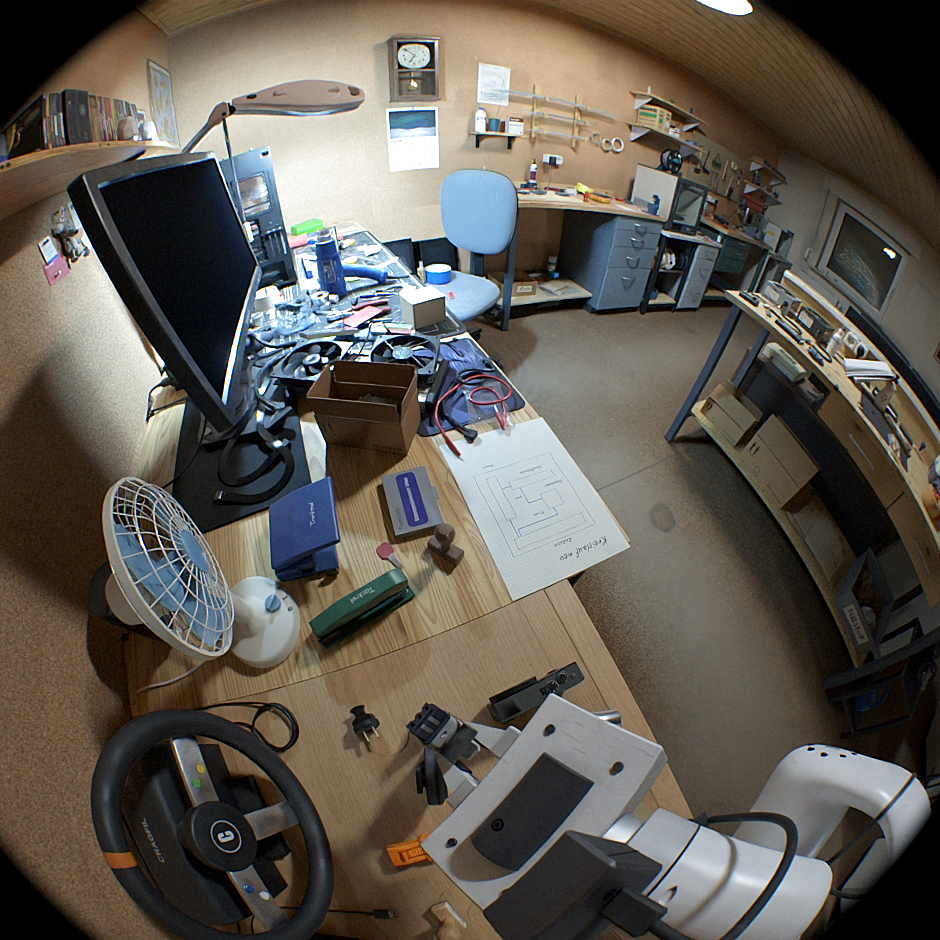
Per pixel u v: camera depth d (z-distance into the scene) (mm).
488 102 1250
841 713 726
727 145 1565
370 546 520
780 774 100
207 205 404
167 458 626
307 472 591
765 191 1864
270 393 691
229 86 675
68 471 379
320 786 325
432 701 397
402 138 1343
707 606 1148
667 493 1454
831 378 692
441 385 691
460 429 651
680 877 65
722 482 1489
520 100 1264
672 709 943
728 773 753
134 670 377
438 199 1753
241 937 73
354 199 1574
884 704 622
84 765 182
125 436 598
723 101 1112
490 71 1055
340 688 403
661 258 1993
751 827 88
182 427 671
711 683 974
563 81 1148
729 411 1317
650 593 1199
